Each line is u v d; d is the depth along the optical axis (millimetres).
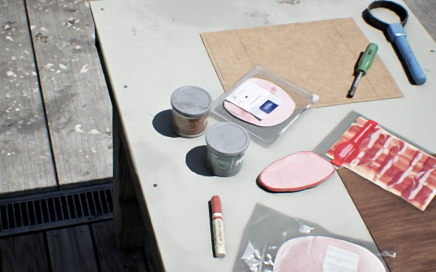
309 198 1399
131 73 1608
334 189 1421
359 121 1561
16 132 2634
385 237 1346
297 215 1366
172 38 1710
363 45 1757
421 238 1352
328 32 1781
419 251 1330
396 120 1581
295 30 1774
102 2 1785
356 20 1832
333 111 1582
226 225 1334
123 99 1546
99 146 2624
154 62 1642
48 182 2483
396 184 1440
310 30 1780
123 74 1603
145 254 2315
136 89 1573
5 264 2237
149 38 1702
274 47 1719
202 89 1478
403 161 1488
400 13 1865
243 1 1845
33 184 2471
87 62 2945
